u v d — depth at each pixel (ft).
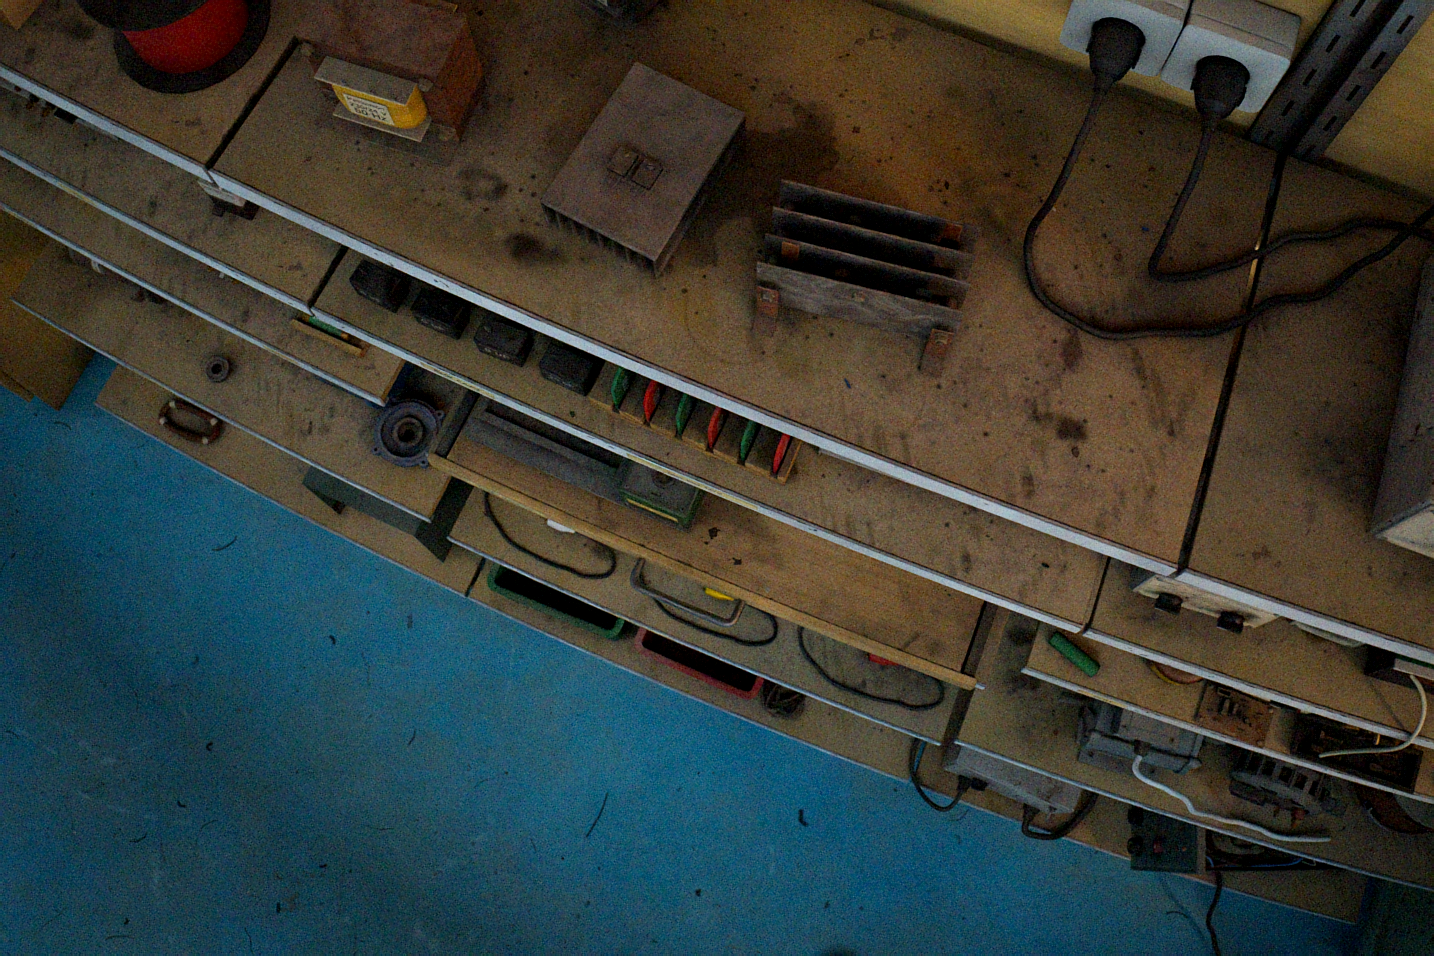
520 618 6.929
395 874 6.519
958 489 3.046
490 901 6.518
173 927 6.088
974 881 6.894
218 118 3.354
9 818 6.215
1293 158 3.660
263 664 7.067
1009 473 3.084
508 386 4.037
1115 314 3.343
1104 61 3.255
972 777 6.481
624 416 3.983
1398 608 2.980
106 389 7.290
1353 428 3.230
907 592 5.371
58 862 6.141
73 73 3.369
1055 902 6.862
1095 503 3.063
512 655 7.322
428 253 3.224
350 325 4.076
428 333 4.099
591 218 3.192
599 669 7.344
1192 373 3.274
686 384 3.129
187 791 6.567
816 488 3.974
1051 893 6.890
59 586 7.091
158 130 3.311
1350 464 3.176
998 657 5.894
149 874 6.238
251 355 6.259
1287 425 3.219
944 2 3.770
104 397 7.261
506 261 3.238
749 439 3.867
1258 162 3.641
